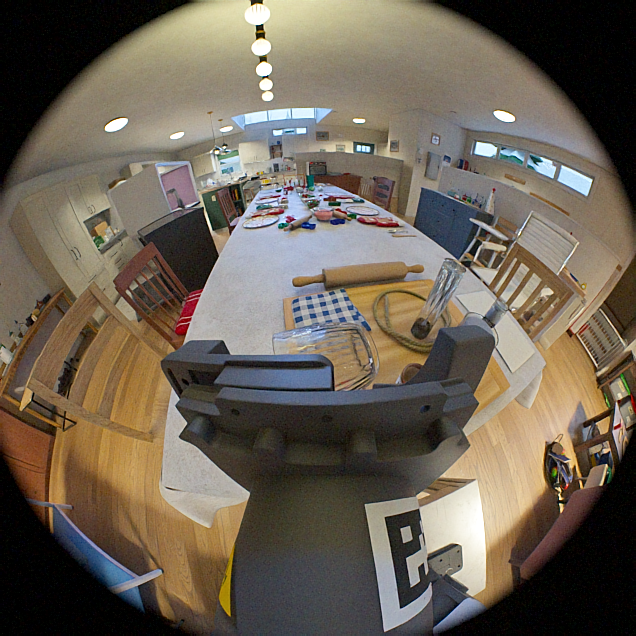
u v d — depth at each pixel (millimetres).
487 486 446
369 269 450
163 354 629
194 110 1328
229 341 372
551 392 645
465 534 98
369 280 465
